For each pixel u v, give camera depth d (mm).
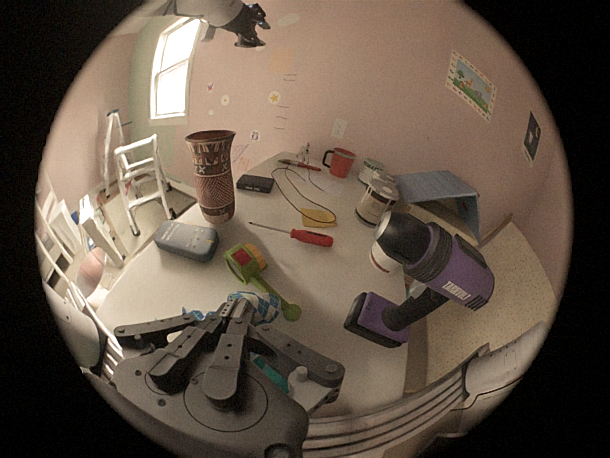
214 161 220
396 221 117
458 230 495
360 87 559
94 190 813
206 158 209
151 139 728
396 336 164
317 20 335
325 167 766
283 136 846
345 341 197
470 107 342
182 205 1305
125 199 682
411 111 539
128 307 116
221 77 654
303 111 725
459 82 290
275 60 553
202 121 896
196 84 695
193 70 611
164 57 525
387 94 535
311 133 793
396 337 163
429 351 535
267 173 576
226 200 284
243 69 609
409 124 586
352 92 589
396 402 90
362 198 444
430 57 288
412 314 145
